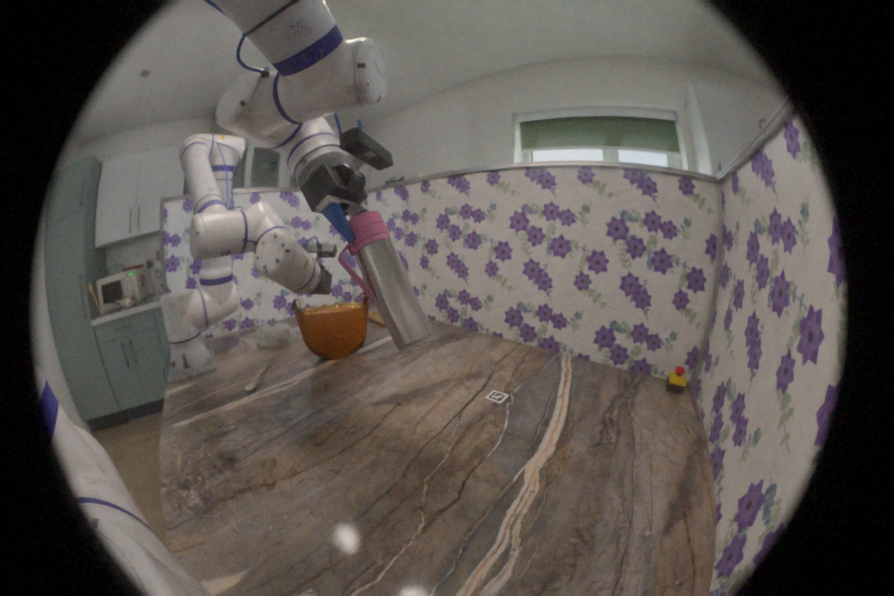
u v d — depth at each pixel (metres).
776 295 0.169
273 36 0.107
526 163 0.887
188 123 1.144
